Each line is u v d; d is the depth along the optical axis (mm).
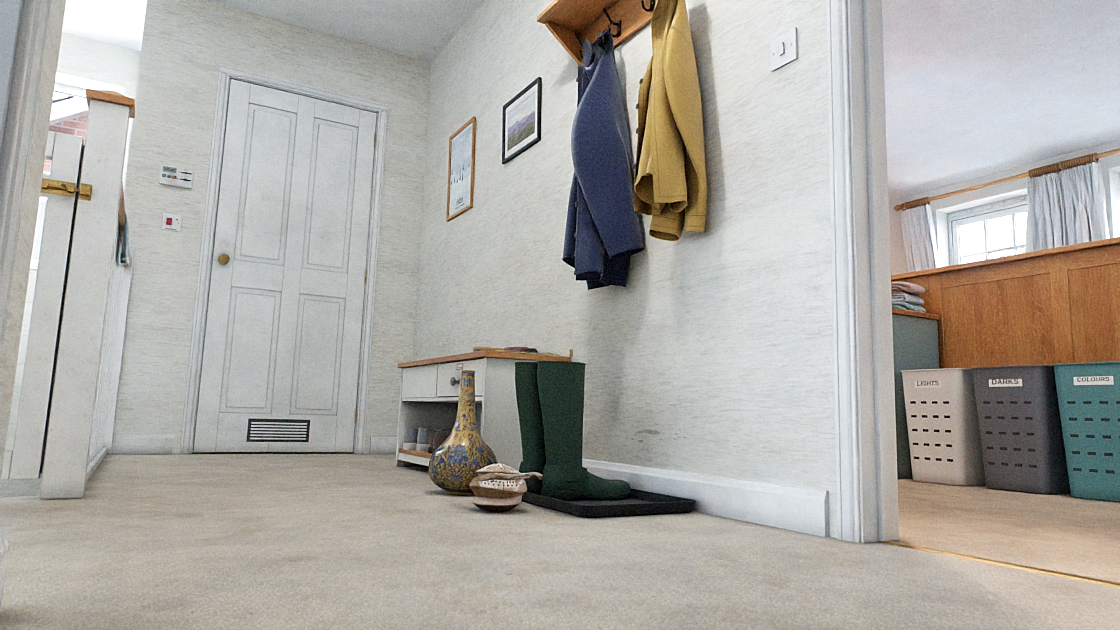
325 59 4162
